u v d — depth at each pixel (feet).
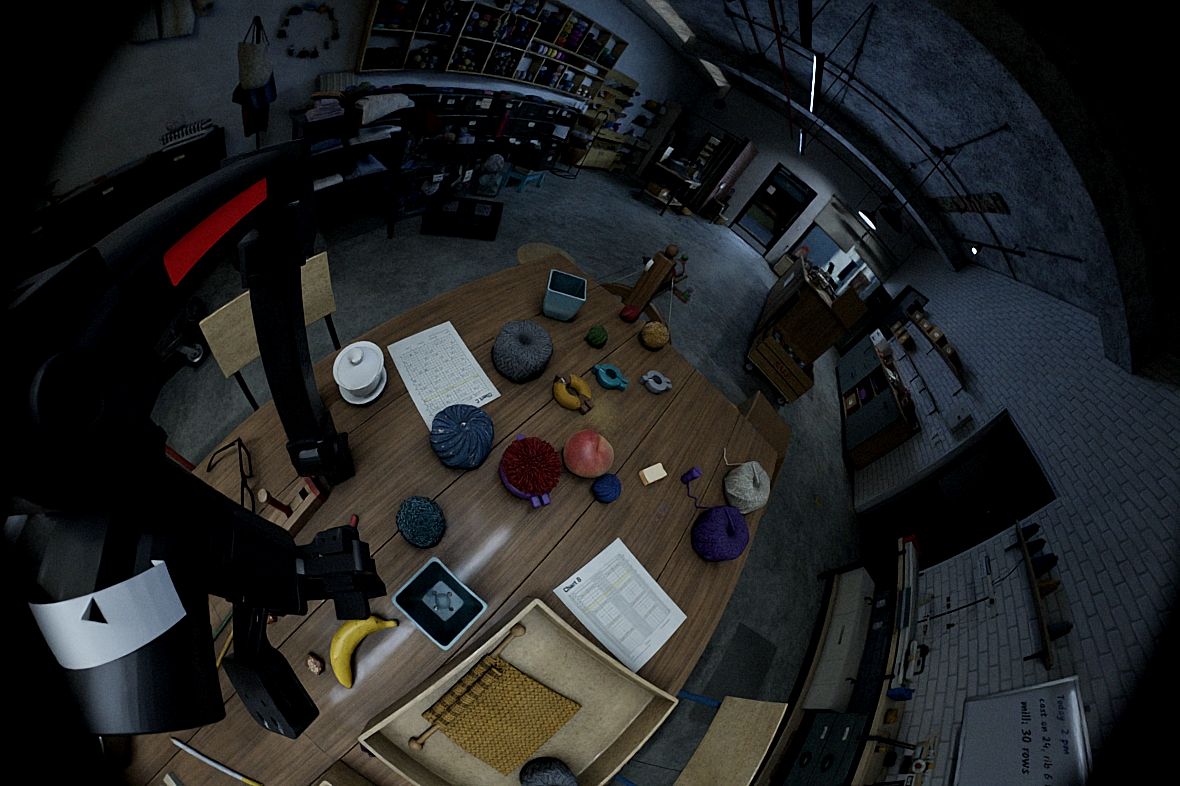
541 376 2.017
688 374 2.706
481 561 1.278
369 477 1.208
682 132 16.211
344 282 4.162
